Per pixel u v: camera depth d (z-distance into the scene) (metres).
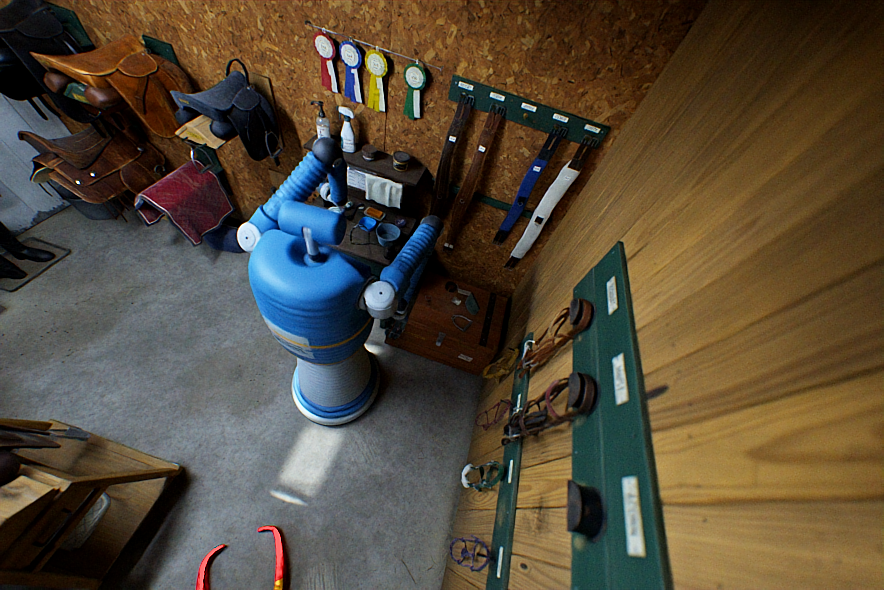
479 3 1.260
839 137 0.520
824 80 0.578
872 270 0.421
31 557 1.089
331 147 1.126
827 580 0.366
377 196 1.930
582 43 1.265
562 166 1.658
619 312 0.929
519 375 1.538
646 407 0.723
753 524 0.453
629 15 1.169
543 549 0.929
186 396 2.041
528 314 1.897
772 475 0.451
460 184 1.911
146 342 2.188
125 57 1.576
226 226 2.614
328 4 1.404
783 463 0.444
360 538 1.790
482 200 1.927
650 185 1.045
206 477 1.819
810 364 0.453
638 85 1.316
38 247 2.441
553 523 0.925
